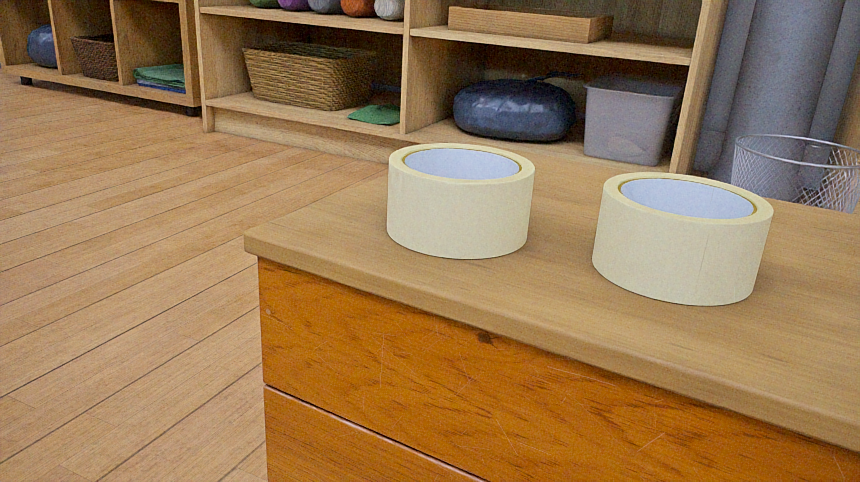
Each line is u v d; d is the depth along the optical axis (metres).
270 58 2.343
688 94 1.692
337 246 0.435
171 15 2.870
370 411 0.450
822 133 2.152
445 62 2.238
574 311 0.371
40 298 1.251
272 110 2.302
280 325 0.469
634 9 2.267
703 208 0.444
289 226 0.463
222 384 1.035
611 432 0.361
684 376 0.324
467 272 0.410
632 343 0.342
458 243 0.423
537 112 2.010
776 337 0.356
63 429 0.919
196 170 2.024
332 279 0.422
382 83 2.778
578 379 0.362
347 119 2.239
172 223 1.626
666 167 1.903
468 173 0.494
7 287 1.283
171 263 1.420
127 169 1.995
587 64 2.393
